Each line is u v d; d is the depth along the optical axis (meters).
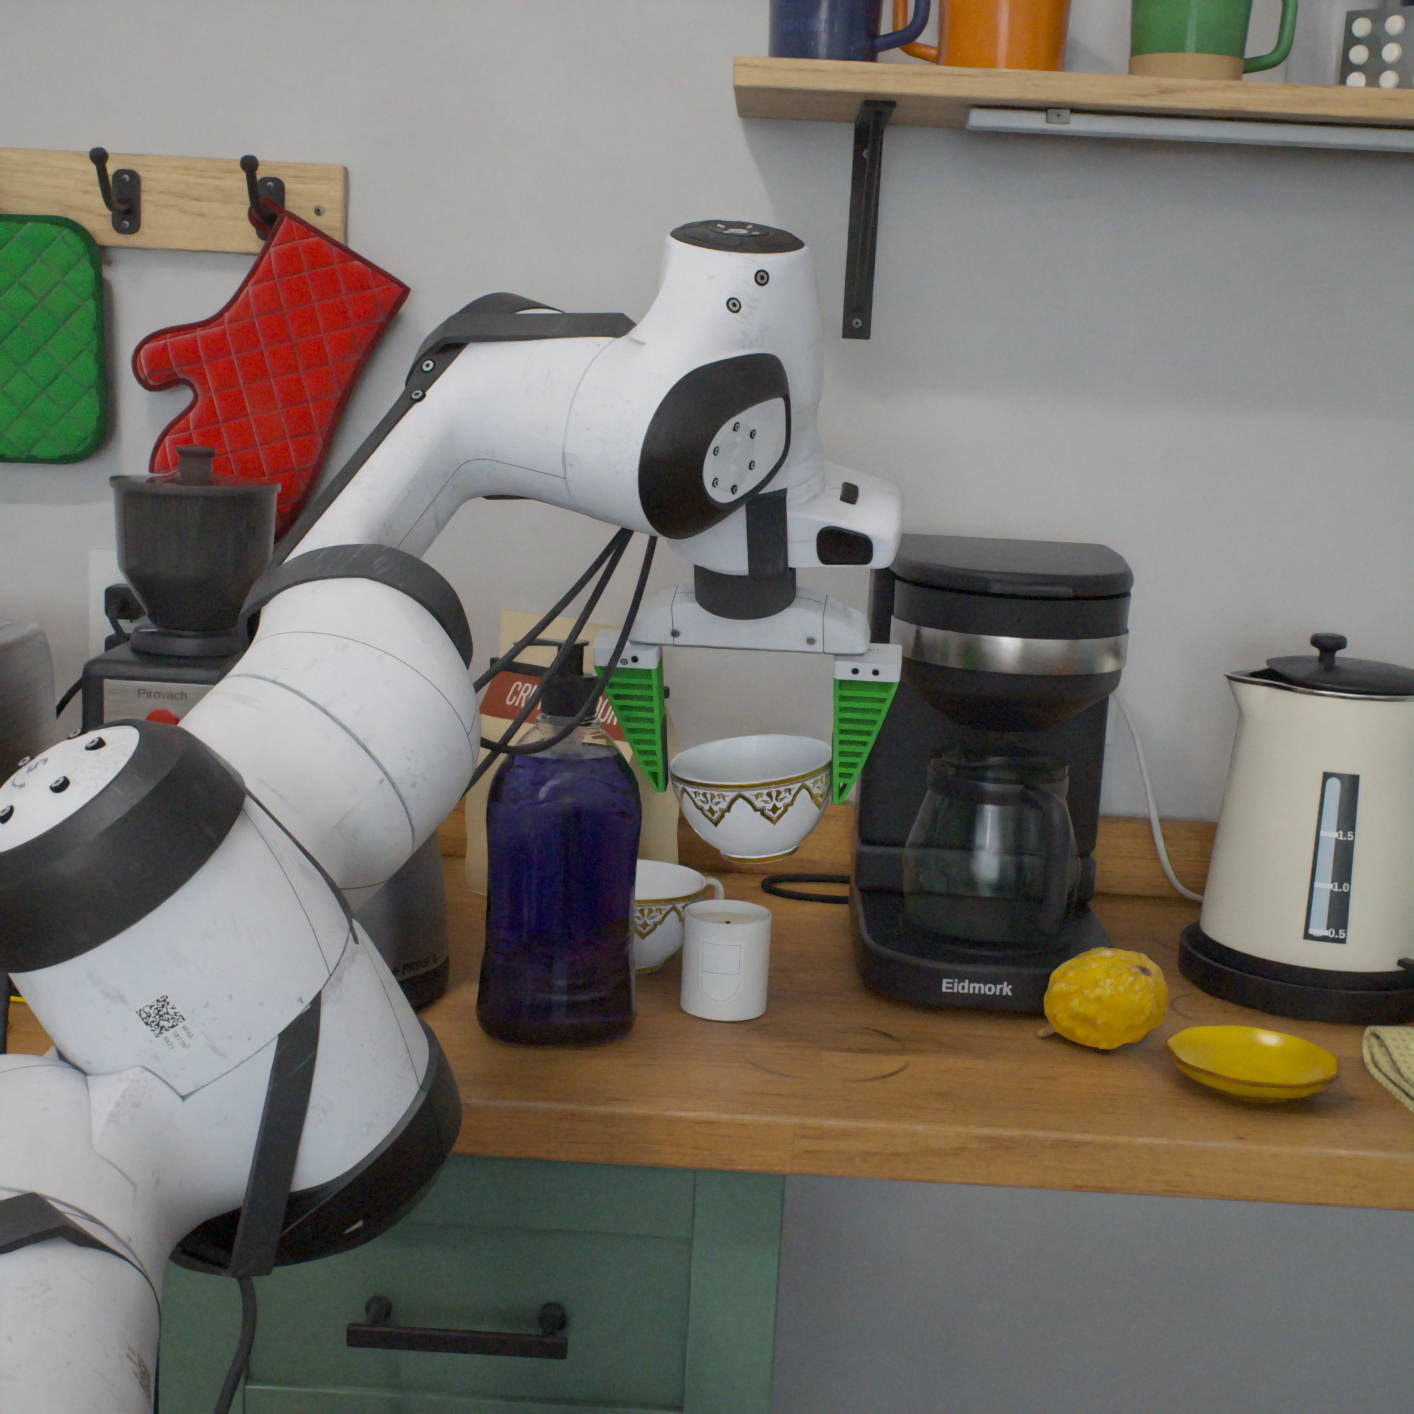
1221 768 1.621
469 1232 1.168
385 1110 0.734
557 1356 1.132
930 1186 1.691
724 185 1.550
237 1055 0.693
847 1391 1.727
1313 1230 1.689
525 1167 1.151
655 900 1.313
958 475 1.585
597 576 1.607
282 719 0.820
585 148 1.548
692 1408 1.175
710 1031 1.245
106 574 1.612
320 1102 0.714
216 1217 0.727
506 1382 1.184
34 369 1.551
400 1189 0.741
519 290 1.568
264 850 0.707
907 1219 1.697
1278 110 1.338
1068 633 1.256
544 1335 1.134
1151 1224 1.692
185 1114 0.695
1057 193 1.544
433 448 0.998
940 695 1.288
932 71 1.339
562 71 1.538
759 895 1.551
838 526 1.083
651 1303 1.173
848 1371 1.723
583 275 1.565
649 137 1.545
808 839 1.604
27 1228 0.600
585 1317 1.175
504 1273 1.172
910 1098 1.153
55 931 0.666
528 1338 1.131
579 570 1.606
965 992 1.291
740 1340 1.167
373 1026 0.731
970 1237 1.699
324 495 0.966
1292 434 1.572
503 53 1.537
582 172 1.551
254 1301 0.705
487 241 1.562
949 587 1.264
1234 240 1.547
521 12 1.531
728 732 1.626
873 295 1.562
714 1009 1.262
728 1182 1.149
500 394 1.002
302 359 1.535
